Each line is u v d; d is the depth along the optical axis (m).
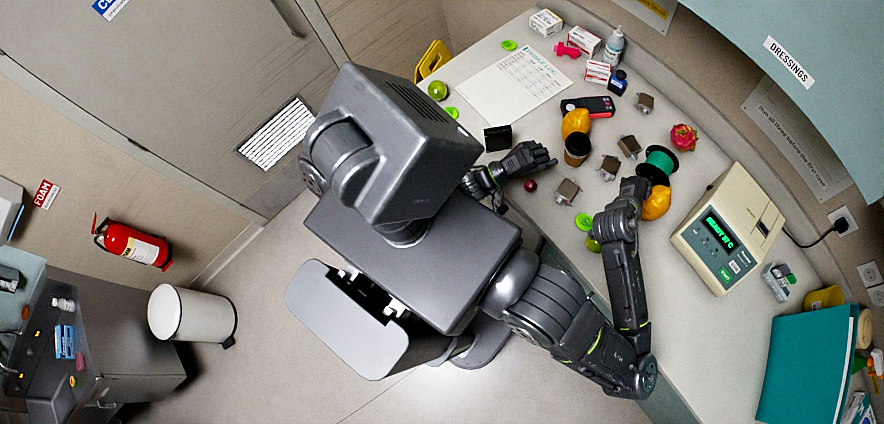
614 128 0.880
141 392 1.376
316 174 0.562
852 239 0.424
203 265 1.986
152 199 1.388
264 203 1.963
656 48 0.787
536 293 0.434
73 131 0.871
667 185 0.740
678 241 0.712
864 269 0.390
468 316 0.476
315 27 1.320
